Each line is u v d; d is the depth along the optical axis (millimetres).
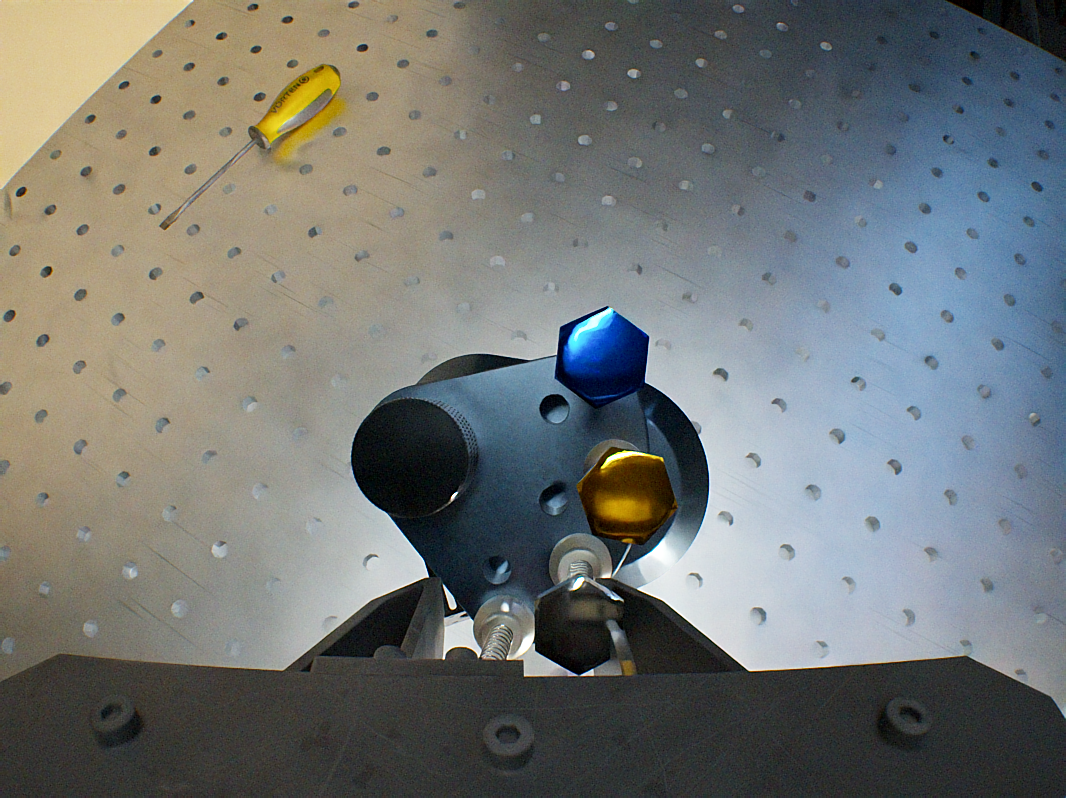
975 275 604
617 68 691
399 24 715
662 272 600
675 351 573
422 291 592
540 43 703
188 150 652
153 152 659
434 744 65
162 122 666
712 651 116
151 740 63
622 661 103
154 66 698
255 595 498
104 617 489
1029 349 577
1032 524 518
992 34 732
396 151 648
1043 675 474
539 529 164
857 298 593
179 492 526
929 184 642
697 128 662
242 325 592
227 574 503
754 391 560
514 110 668
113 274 599
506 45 702
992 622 490
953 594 499
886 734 64
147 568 504
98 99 681
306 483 530
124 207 627
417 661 78
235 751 63
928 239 618
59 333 577
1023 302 595
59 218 624
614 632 113
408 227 616
